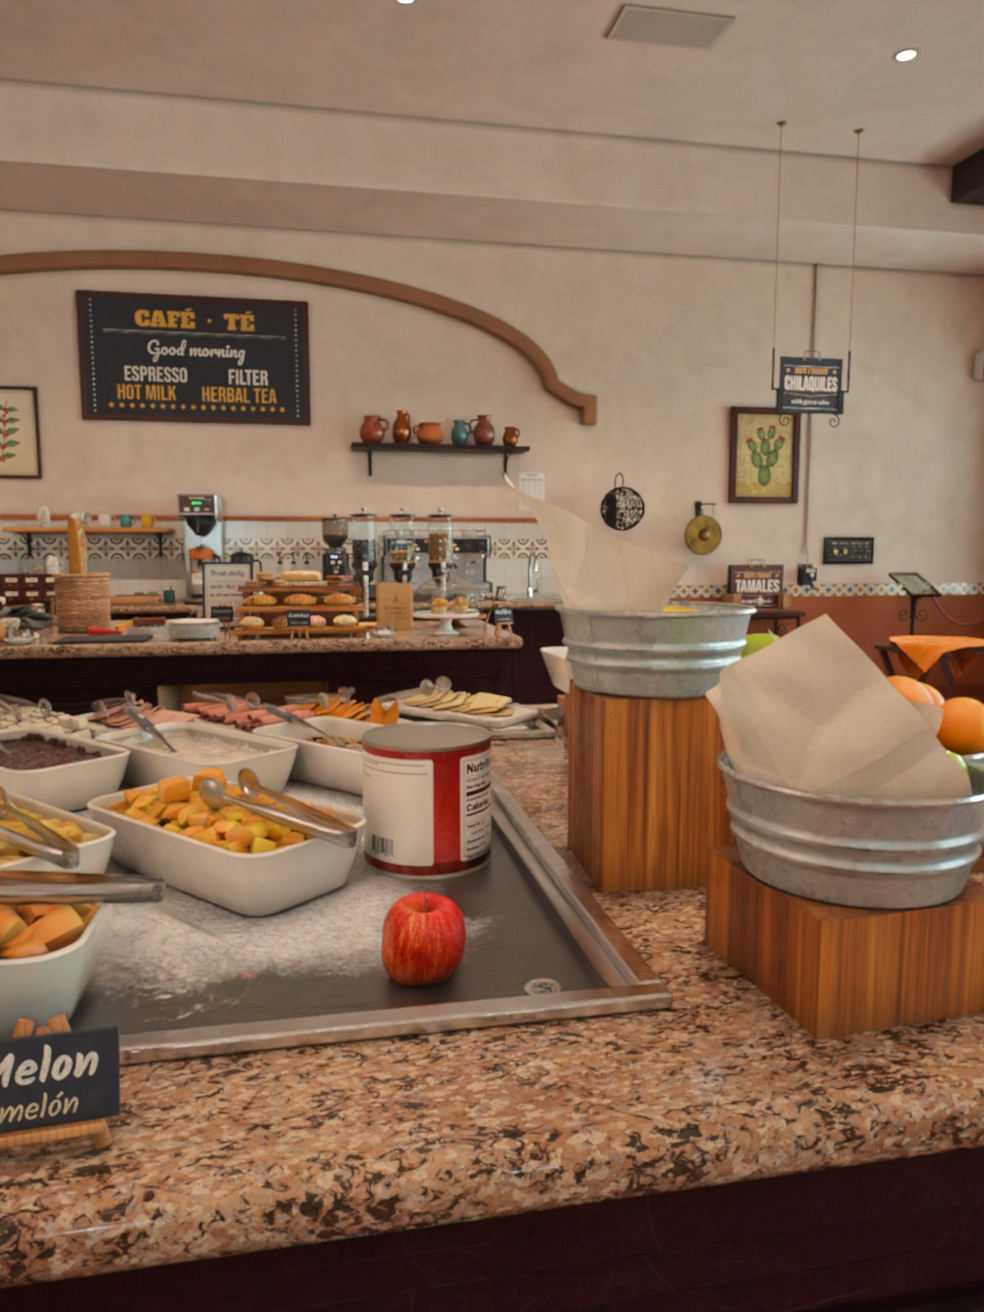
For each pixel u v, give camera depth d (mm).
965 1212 685
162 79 5257
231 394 6466
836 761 641
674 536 7256
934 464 7632
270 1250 567
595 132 5926
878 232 6515
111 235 6230
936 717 956
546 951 828
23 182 5625
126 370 6315
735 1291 667
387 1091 594
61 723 1652
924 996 677
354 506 6746
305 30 4764
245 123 5537
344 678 3690
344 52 4974
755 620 7472
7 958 652
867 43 4888
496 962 806
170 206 6018
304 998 741
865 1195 650
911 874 650
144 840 976
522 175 5890
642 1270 636
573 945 829
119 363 6302
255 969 793
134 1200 500
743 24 4711
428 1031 662
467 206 6020
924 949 672
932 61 5068
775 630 7461
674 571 872
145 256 6203
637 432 7103
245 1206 506
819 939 649
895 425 7524
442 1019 663
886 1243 674
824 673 617
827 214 6320
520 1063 626
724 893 780
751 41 4869
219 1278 563
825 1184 642
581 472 7052
